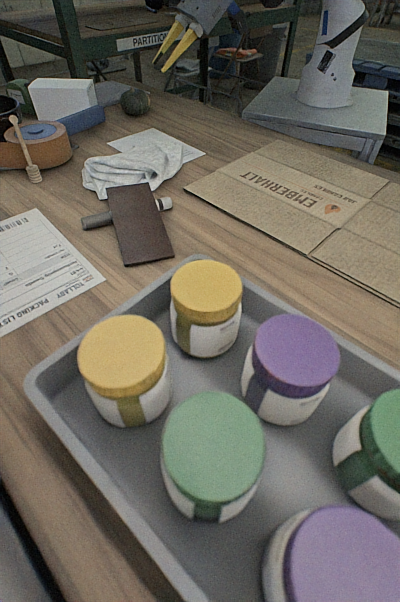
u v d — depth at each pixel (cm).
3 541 24.9
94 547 23.3
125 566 22.6
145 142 69.6
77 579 22.1
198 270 30.5
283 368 23.6
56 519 24.4
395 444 20.2
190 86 204.7
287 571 16.6
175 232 48.5
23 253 44.6
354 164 64.4
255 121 93.3
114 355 24.2
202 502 18.3
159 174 54.5
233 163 62.5
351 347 29.4
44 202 53.4
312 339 25.4
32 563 27.0
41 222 49.5
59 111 74.0
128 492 25.3
